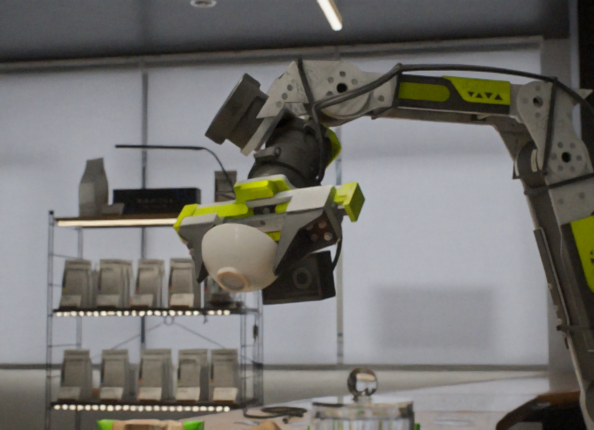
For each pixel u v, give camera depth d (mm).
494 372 4654
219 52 4891
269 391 4824
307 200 949
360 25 4490
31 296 4996
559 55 4726
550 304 4637
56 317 4965
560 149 1097
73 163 5018
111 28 4517
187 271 4557
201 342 4829
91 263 4720
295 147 1026
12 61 5084
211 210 1022
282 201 977
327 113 1044
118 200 4627
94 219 4555
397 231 4715
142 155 5145
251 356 4782
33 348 4971
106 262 4645
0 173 5080
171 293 4546
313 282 1008
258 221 988
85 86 5042
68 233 4991
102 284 4606
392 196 4733
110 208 4599
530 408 3037
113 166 4981
